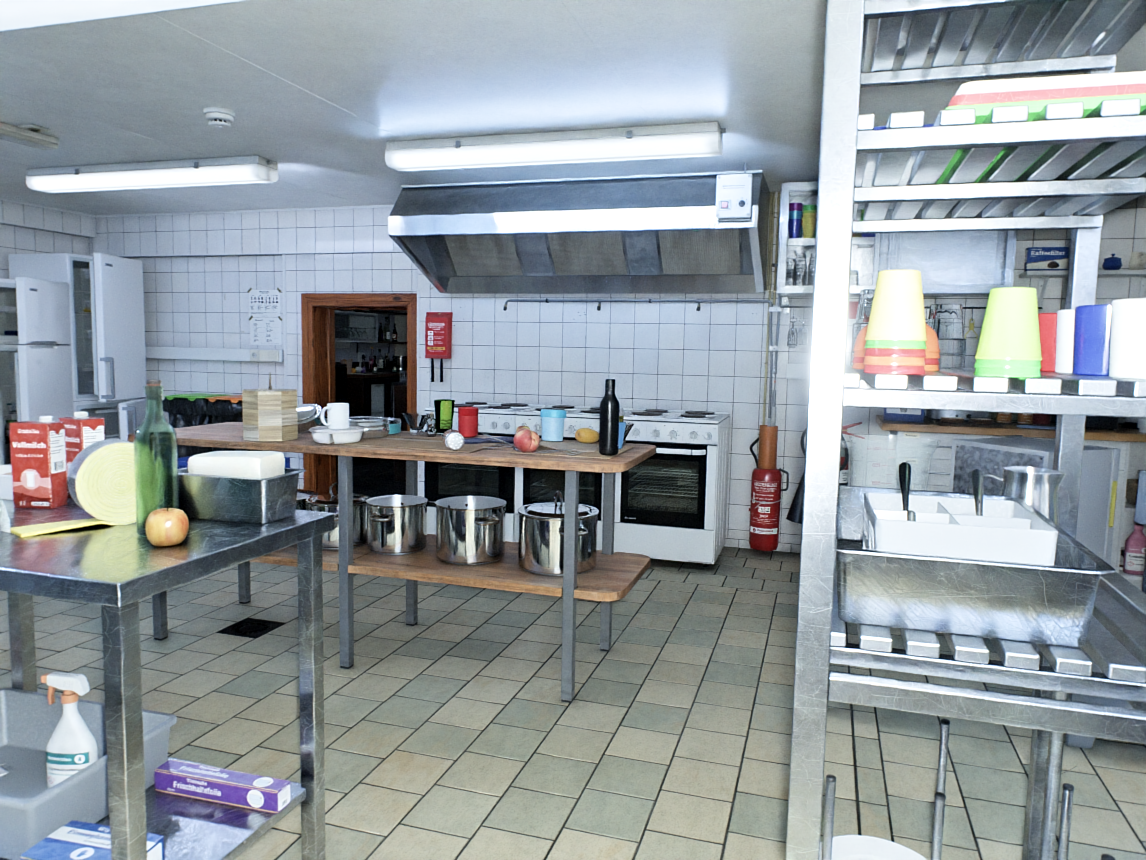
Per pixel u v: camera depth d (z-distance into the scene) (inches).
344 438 121.71
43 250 241.88
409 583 142.92
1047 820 61.28
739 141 149.01
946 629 40.02
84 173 180.28
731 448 203.52
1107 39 55.13
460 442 116.21
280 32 100.80
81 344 250.69
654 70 111.88
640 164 169.24
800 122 135.86
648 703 114.21
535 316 215.38
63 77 119.96
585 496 201.37
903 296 39.24
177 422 236.46
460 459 113.38
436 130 145.54
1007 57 58.71
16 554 57.31
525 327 216.48
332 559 125.12
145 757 73.03
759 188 169.79
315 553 72.27
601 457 112.68
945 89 117.47
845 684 38.85
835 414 37.58
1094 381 35.79
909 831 84.82
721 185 166.21
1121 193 46.65
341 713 109.24
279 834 82.20
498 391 220.36
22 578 53.38
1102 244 176.18
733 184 165.50
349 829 83.39
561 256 202.75
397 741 101.86
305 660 73.04
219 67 114.19
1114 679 36.65
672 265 196.80
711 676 124.07
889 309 39.47
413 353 227.57
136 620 53.54
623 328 208.73
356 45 104.70
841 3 35.95
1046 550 39.39
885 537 41.26
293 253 235.21
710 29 97.17
